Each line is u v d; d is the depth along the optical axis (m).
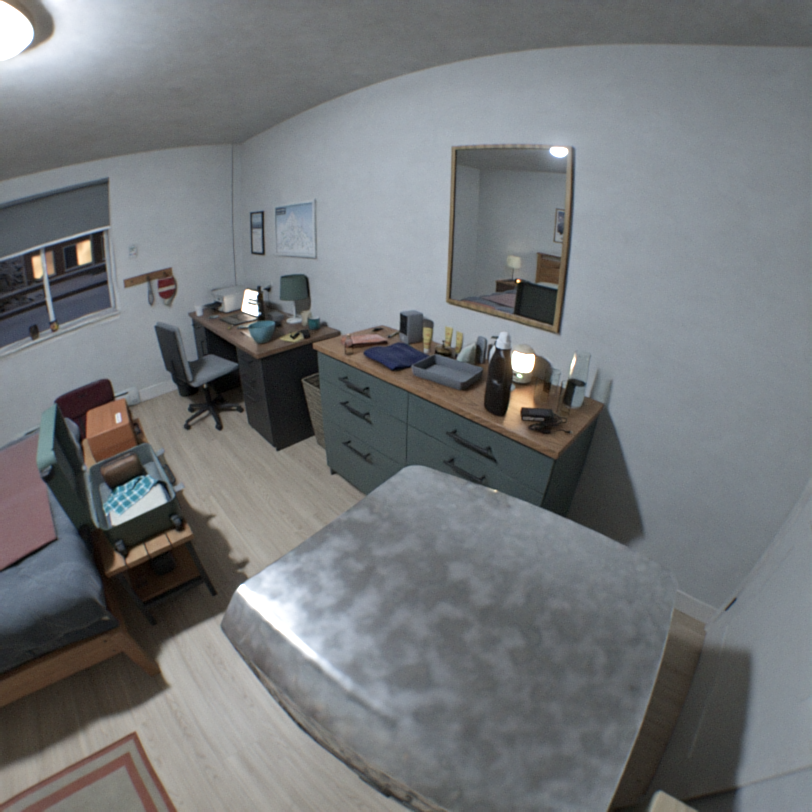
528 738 0.370
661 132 0.901
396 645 0.534
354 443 2.090
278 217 2.835
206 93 1.453
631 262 1.224
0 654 0.584
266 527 2.013
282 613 0.574
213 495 2.207
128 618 1.311
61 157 1.606
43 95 0.775
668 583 0.588
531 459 1.293
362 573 0.669
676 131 0.857
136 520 1.198
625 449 1.491
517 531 0.765
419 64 1.391
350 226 2.286
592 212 1.259
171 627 1.338
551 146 1.233
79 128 1.275
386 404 1.778
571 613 0.569
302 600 0.604
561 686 0.442
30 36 0.431
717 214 0.888
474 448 1.415
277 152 2.594
